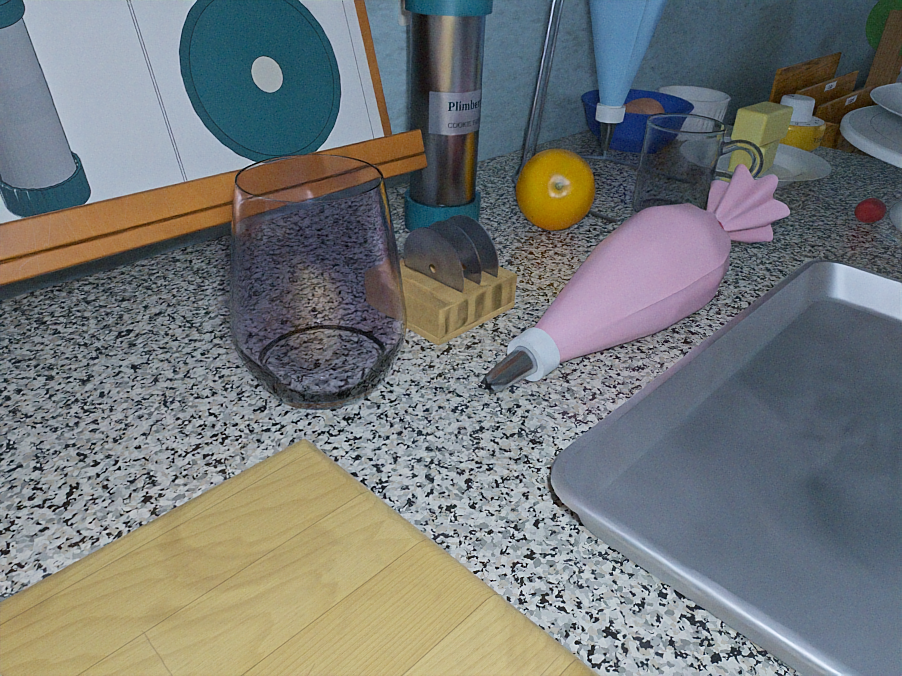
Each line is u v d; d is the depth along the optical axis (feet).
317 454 0.986
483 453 1.087
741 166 1.598
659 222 1.348
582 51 2.582
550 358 1.181
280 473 0.947
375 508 0.898
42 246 1.015
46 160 1.072
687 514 0.987
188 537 0.845
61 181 1.089
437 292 1.368
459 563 0.840
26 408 1.136
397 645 0.732
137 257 1.630
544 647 0.737
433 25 1.542
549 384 1.255
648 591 0.875
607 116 2.063
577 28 2.505
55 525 0.928
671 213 1.367
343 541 0.849
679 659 0.796
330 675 0.701
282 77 1.337
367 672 0.705
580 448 0.982
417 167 1.501
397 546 0.846
